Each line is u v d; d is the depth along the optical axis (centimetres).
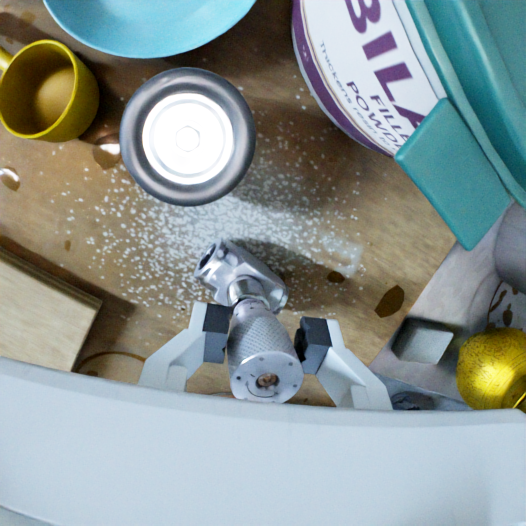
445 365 40.3
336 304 21.9
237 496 6.0
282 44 15.0
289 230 19.4
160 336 21.5
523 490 6.1
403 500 6.2
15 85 12.6
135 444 6.6
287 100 16.3
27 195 16.7
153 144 13.1
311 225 19.4
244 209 18.6
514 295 37.0
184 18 13.6
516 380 29.6
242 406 7.9
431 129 5.9
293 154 17.6
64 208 17.3
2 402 6.6
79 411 7.0
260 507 5.9
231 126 13.0
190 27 13.5
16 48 13.3
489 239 32.8
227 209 18.5
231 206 18.4
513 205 30.9
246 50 15.0
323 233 19.7
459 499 6.1
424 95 7.4
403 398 149.8
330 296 21.6
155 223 18.3
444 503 6.1
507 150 5.8
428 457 7.1
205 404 7.8
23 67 12.3
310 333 11.6
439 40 5.1
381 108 10.3
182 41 13.3
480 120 5.8
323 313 22.1
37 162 16.0
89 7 12.5
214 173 13.7
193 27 13.4
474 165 6.3
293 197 18.6
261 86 15.9
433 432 7.7
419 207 19.6
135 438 6.7
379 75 8.7
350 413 8.1
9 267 16.8
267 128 16.8
